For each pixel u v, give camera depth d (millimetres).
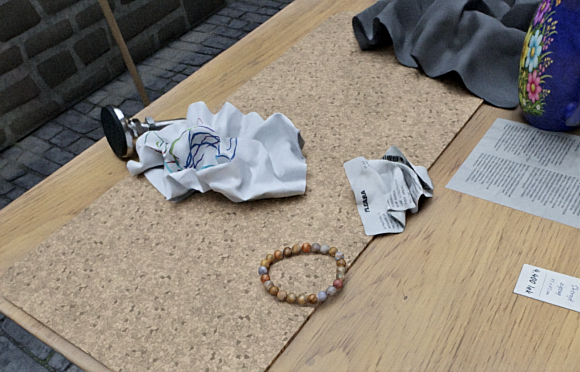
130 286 343
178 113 485
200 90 507
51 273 361
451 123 416
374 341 297
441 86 452
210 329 312
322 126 435
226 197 390
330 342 301
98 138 1874
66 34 1900
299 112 453
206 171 355
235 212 378
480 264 324
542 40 342
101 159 451
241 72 520
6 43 1743
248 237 359
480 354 284
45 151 1871
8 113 1854
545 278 310
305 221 362
